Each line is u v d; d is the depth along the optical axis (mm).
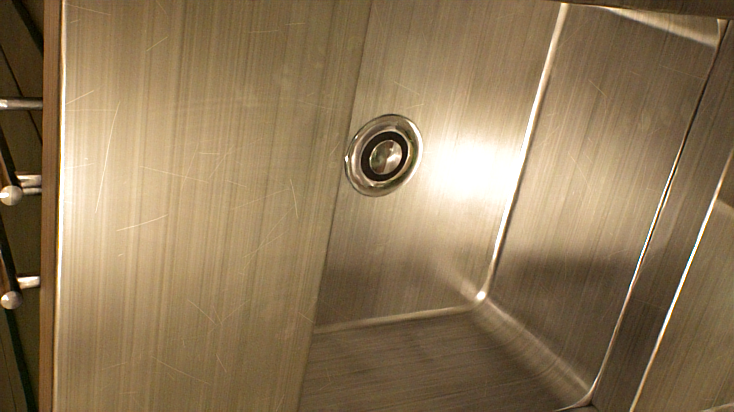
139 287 379
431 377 682
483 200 742
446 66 654
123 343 388
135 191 356
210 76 349
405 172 682
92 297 369
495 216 759
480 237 762
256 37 351
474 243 762
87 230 353
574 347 699
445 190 714
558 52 697
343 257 692
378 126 647
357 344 708
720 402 713
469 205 737
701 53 573
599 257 668
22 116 648
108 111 334
